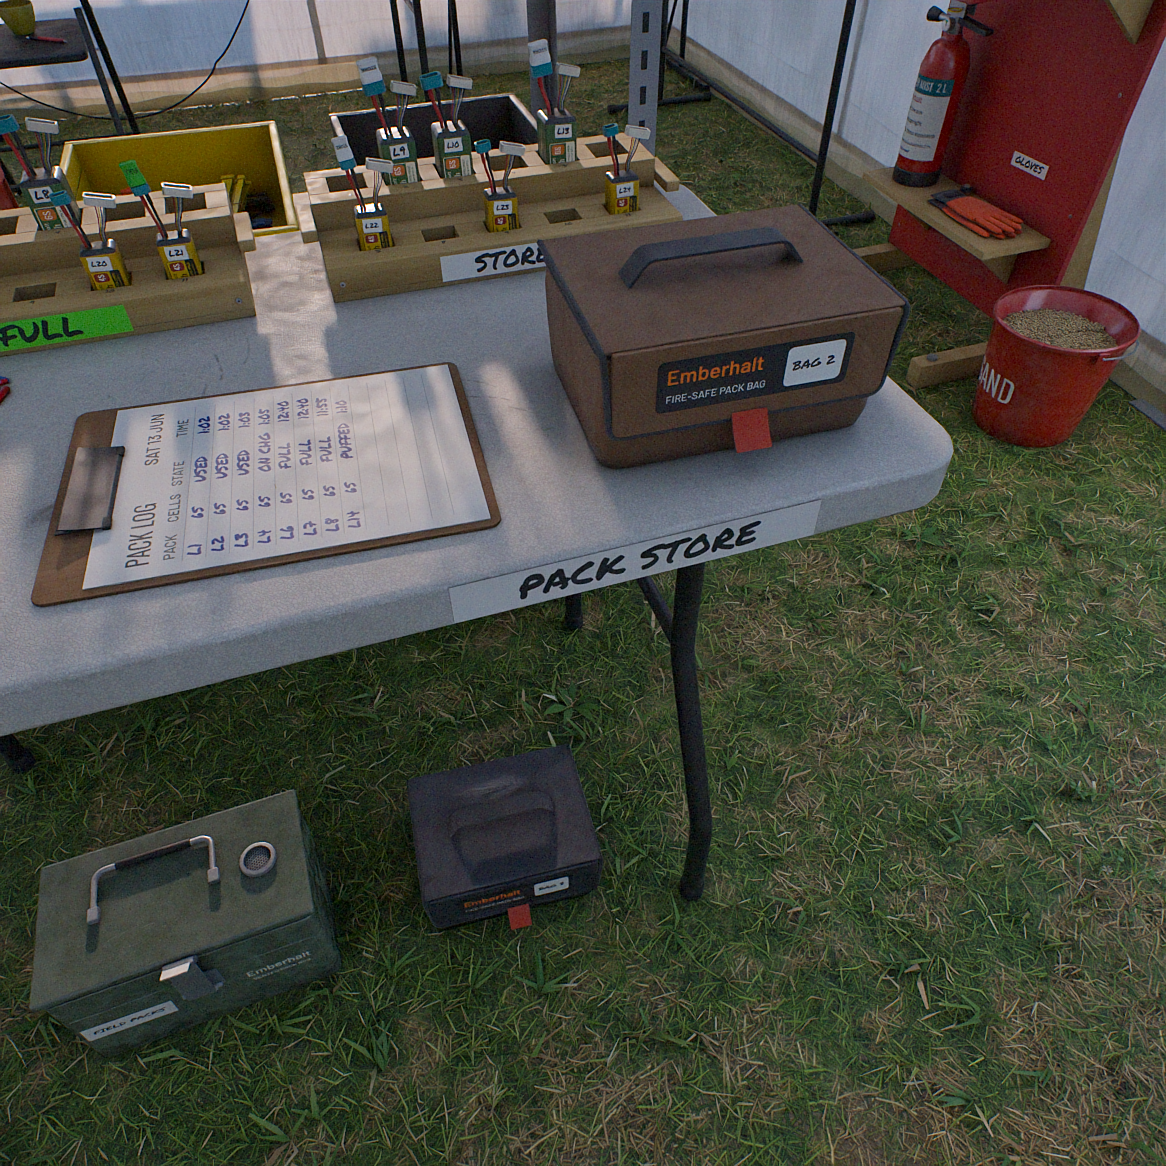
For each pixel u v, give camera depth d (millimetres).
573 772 1213
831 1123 1013
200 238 875
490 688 1458
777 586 1614
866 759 1350
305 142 3249
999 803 1295
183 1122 1027
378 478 670
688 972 1131
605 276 665
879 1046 1069
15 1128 1028
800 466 678
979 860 1233
